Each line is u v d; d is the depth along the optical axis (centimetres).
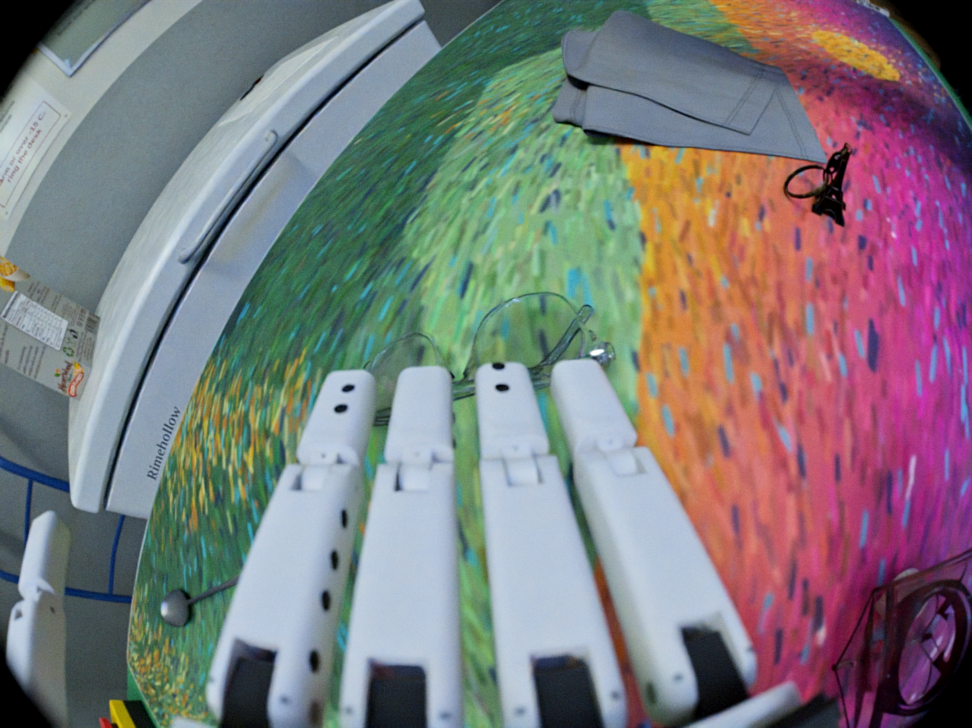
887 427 10.7
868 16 15.8
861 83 15.2
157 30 42.9
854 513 10.5
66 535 5.6
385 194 29.7
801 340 14.0
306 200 35.9
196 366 44.9
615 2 32.0
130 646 26.3
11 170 27.1
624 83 22.9
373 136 35.7
